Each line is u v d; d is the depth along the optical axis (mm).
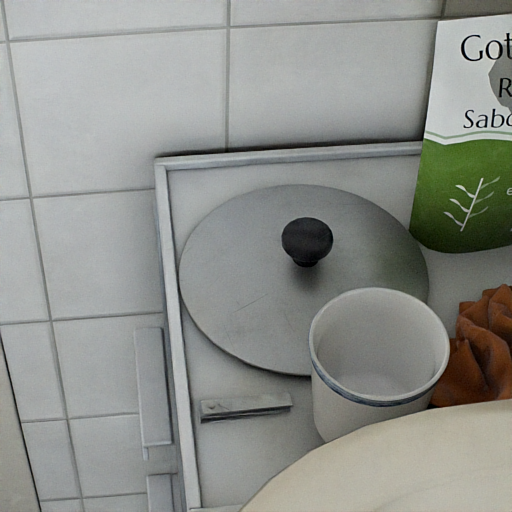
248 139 883
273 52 824
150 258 969
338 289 771
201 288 780
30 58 801
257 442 718
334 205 827
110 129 859
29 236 932
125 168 890
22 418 1116
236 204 833
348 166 879
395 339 708
